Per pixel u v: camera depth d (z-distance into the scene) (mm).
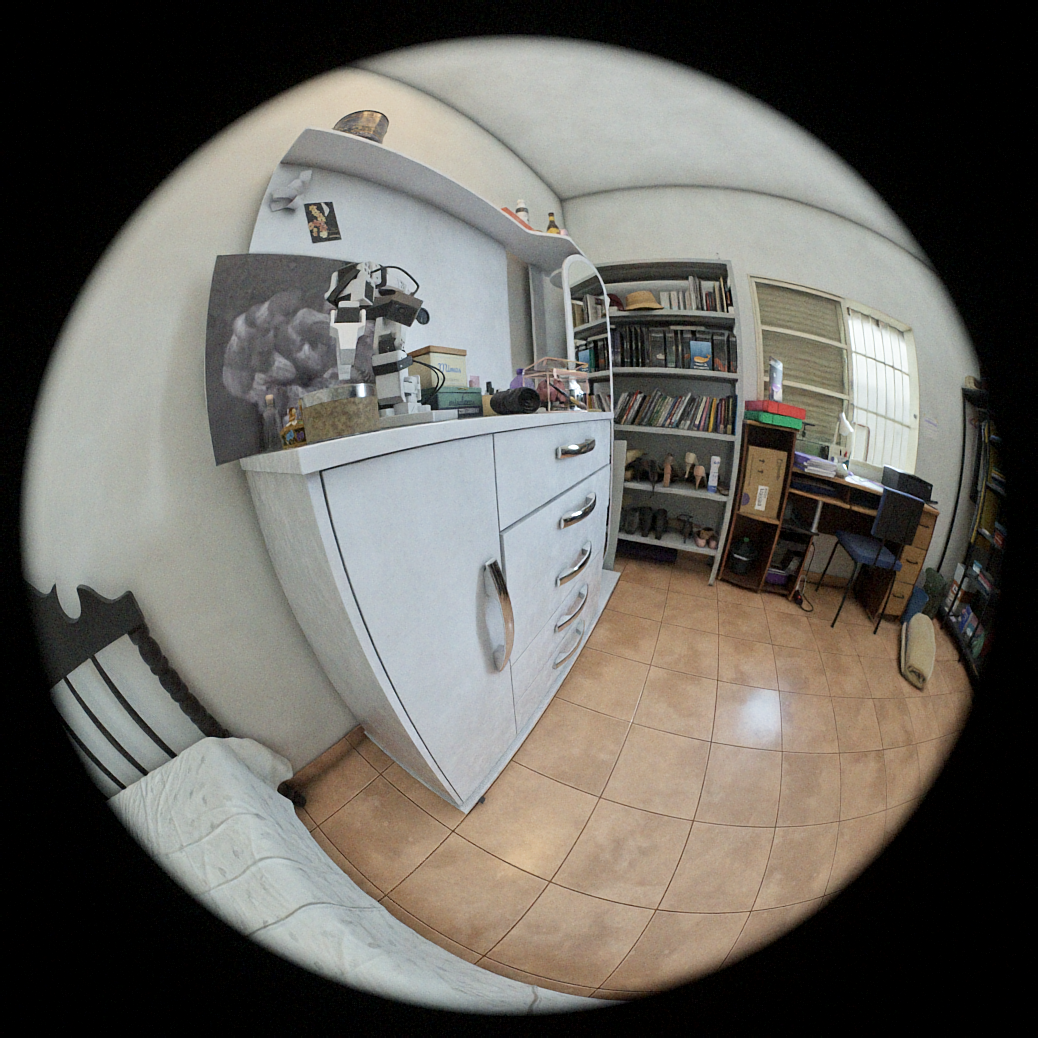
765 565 1399
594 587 1253
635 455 1686
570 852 464
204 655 393
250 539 511
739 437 1254
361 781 659
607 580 1661
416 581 377
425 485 366
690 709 873
